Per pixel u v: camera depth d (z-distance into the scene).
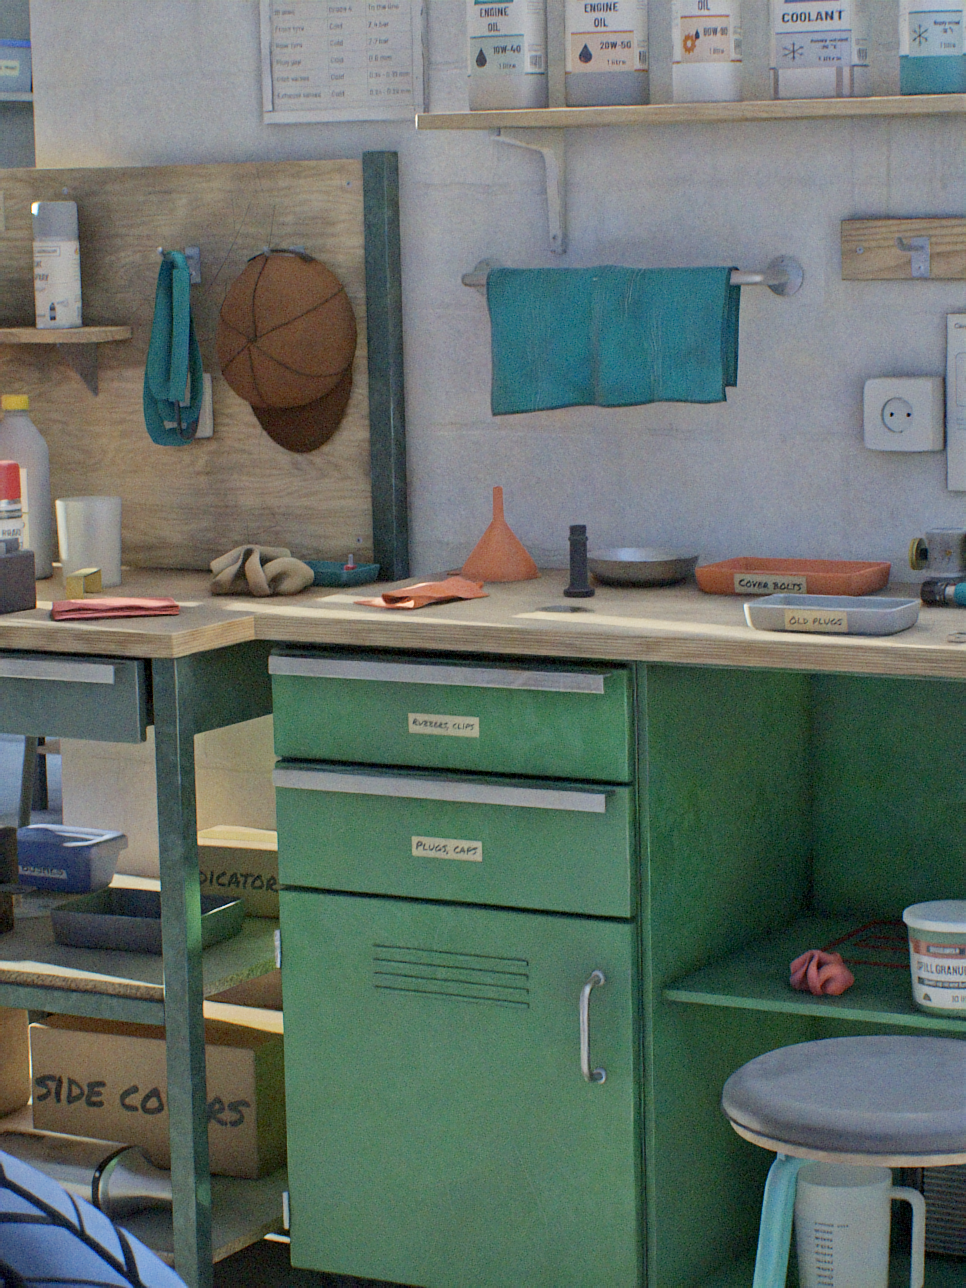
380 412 4.192
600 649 3.566
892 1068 3.142
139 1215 4.061
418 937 3.762
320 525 4.270
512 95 3.935
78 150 4.418
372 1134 3.828
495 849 3.698
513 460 4.159
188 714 3.818
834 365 3.932
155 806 4.498
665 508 4.065
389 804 3.758
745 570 3.820
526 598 3.853
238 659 3.967
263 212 4.250
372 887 3.784
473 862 3.714
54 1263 1.311
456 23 4.117
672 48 3.836
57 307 4.333
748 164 3.951
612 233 4.051
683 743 3.688
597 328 3.984
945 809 3.928
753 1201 3.913
